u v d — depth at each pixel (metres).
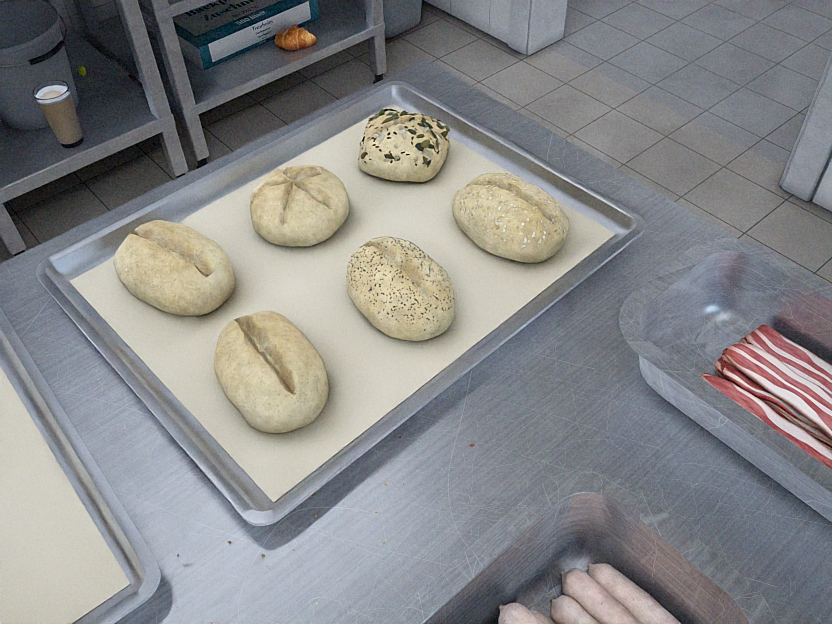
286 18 2.340
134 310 0.681
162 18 1.919
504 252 0.698
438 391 0.595
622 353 0.641
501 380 0.626
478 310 0.672
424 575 0.519
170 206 0.758
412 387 0.618
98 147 1.974
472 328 0.658
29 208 2.187
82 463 0.560
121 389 0.628
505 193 0.697
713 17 2.822
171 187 0.801
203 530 0.544
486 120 0.868
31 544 0.536
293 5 2.344
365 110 0.872
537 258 0.696
